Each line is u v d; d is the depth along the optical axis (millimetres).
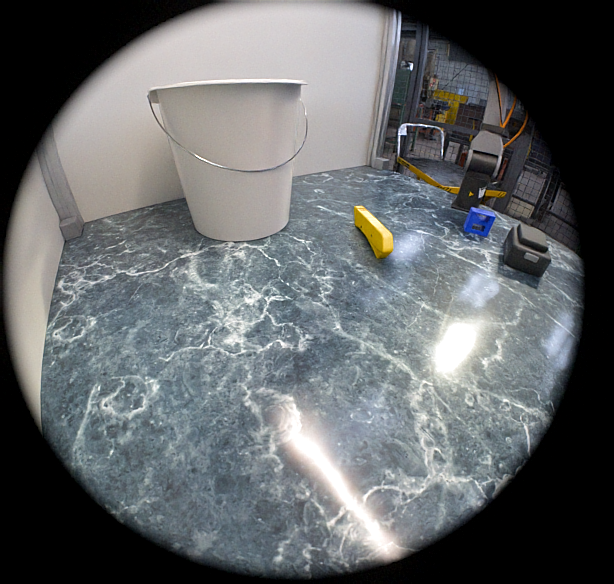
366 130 878
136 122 521
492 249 495
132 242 493
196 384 265
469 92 9720
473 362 287
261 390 262
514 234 459
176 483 192
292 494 190
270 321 336
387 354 298
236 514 177
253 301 365
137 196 611
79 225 524
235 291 382
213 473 200
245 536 165
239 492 190
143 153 565
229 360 289
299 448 218
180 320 335
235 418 238
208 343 307
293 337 316
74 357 281
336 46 650
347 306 360
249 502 184
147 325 326
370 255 465
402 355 297
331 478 199
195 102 331
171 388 260
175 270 421
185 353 295
